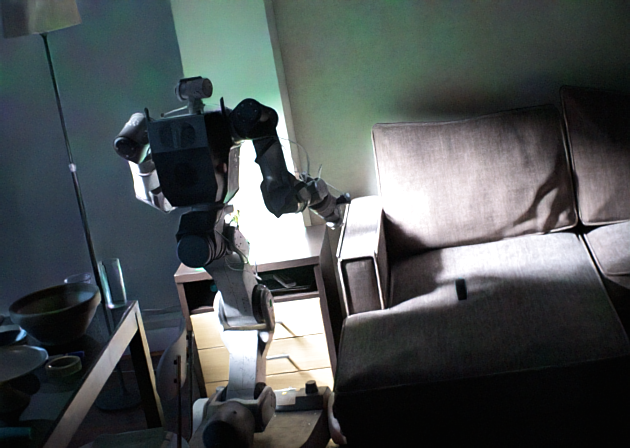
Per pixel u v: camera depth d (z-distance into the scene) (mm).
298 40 5053
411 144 4912
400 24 5002
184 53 4852
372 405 3722
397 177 4895
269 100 4879
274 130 3963
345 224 4827
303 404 4406
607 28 4938
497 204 4798
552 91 5029
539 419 3719
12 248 5748
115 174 5609
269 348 4668
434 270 4657
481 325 3986
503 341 3827
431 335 3965
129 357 5751
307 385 4434
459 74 5040
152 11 5389
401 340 3988
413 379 3722
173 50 5430
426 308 4247
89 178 5624
